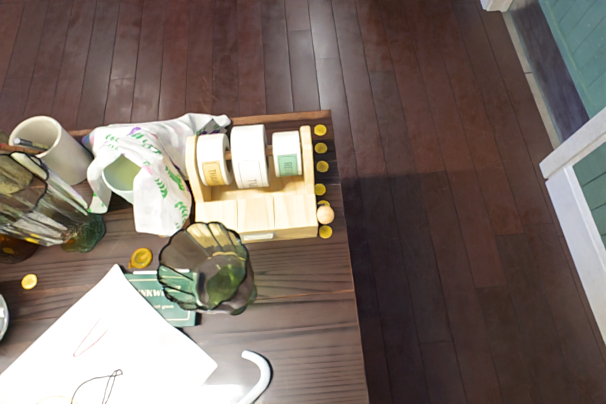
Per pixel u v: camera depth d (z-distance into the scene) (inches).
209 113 69.62
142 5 80.39
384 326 55.04
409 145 66.46
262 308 20.99
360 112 69.23
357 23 77.57
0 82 72.98
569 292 56.51
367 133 67.51
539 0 68.17
